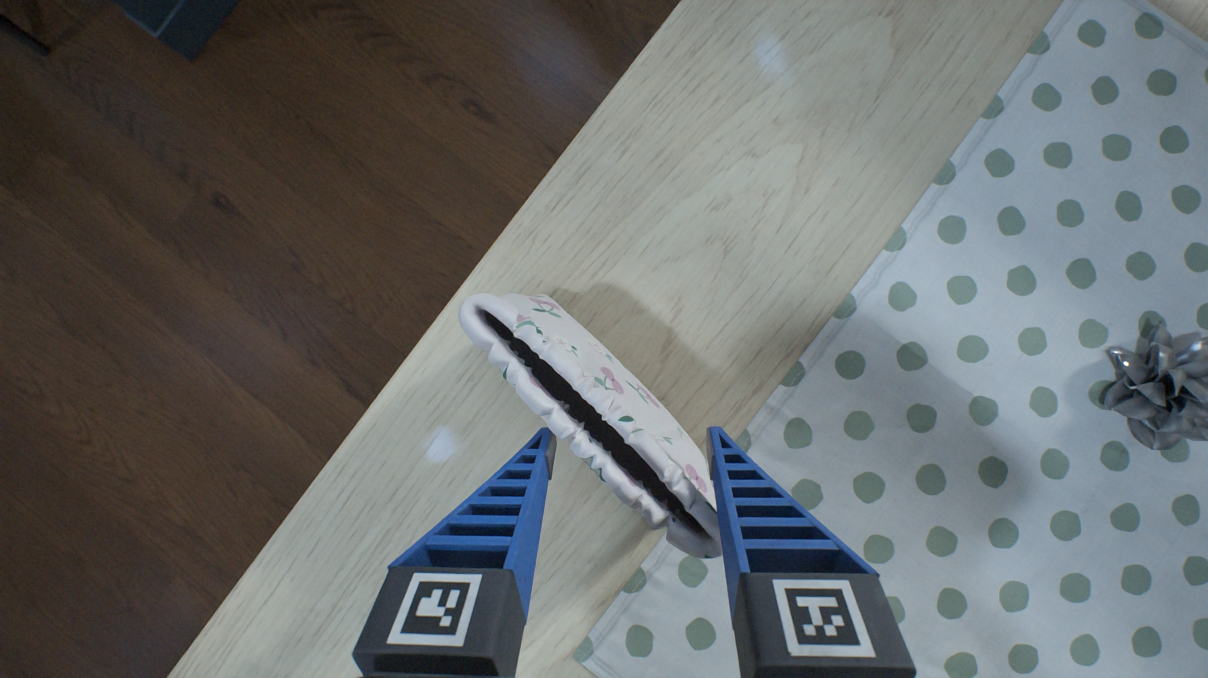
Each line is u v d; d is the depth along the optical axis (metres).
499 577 0.131
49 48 1.099
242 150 1.069
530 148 1.043
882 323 0.271
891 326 0.270
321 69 1.070
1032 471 0.264
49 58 1.098
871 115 0.277
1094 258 0.268
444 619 0.122
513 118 1.048
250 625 0.278
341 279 1.047
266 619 0.277
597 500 0.273
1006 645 0.260
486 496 0.164
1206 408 0.242
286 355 1.044
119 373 1.057
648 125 0.282
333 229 1.052
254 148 1.068
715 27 0.283
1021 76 0.274
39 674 1.034
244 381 1.045
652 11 1.047
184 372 1.051
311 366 1.041
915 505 0.266
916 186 0.274
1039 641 0.260
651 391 0.275
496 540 0.143
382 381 1.033
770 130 0.279
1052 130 0.272
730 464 0.167
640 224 0.279
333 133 1.062
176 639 1.025
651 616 0.269
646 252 0.279
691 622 0.268
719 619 0.267
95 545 1.042
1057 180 0.271
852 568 0.131
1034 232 0.270
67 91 1.093
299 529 0.279
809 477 0.269
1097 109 0.272
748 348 0.274
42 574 1.043
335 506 0.279
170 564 1.033
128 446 1.049
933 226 0.272
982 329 0.269
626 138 0.282
